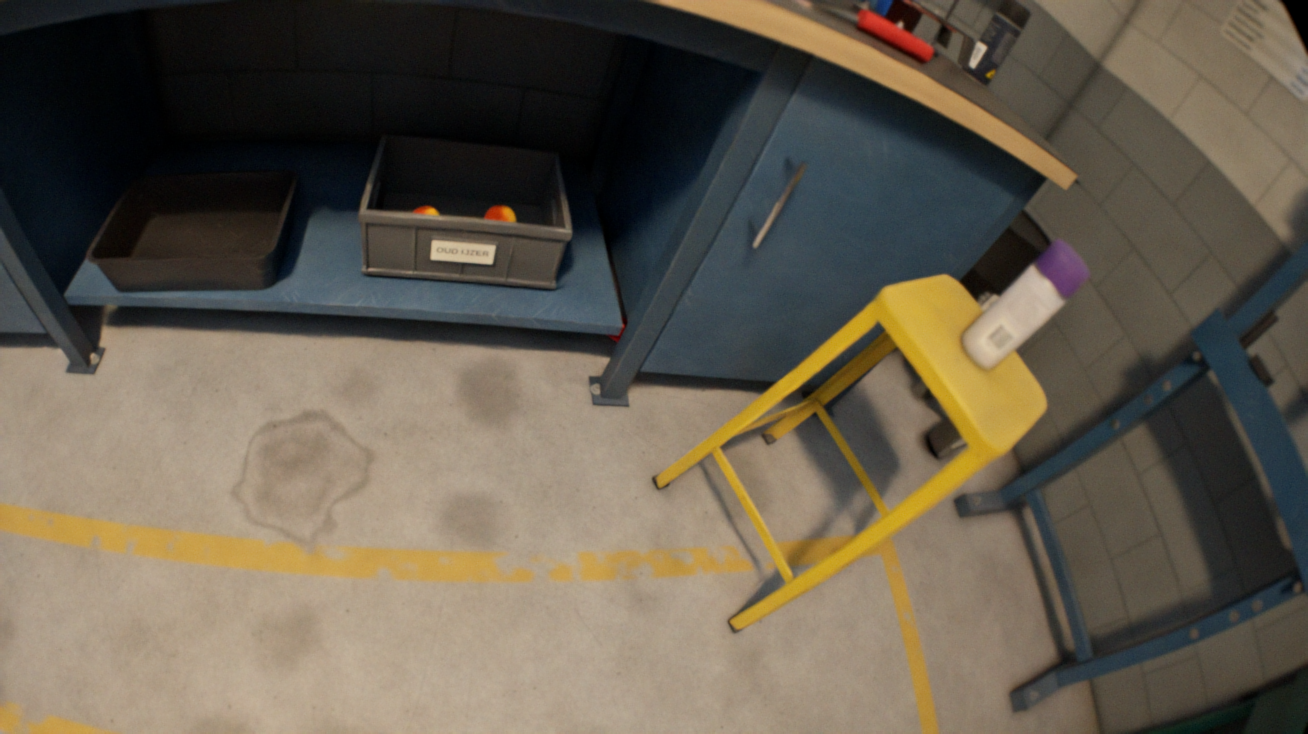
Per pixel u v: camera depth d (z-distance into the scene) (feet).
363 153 4.251
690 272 2.952
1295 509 1.162
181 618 2.560
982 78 2.394
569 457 3.714
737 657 3.083
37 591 2.346
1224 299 2.244
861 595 3.478
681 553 3.449
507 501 3.439
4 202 2.093
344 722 2.474
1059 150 3.985
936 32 3.413
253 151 4.048
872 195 2.450
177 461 3.088
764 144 2.250
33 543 2.495
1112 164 3.328
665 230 3.381
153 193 3.251
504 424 3.765
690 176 3.022
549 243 3.310
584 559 3.308
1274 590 1.234
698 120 2.902
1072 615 3.127
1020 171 2.200
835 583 3.504
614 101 4.038
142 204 3.237
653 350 3.544
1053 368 4.335
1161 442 2.951
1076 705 3.058
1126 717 2.644
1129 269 3.310
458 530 3.262
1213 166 2.141
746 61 1.899
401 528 3.193
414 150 3.612
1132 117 2.945
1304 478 1.118
